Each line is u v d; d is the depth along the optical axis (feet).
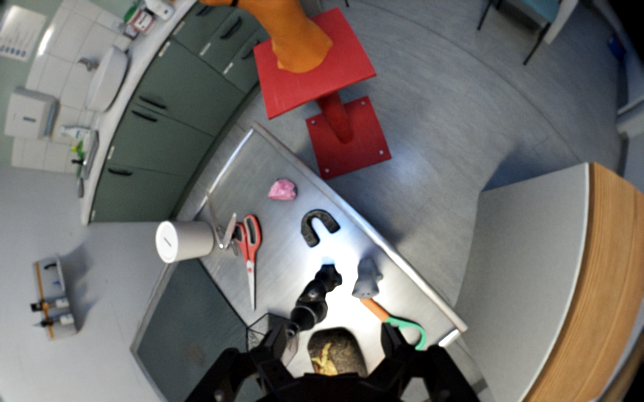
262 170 1.379
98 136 2.756
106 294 2.649
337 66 1.643
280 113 1.844
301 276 1.256
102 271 2.869
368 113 3.812
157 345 1.885
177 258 1.239
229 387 0.295
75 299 2.063
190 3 2.025
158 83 2.746
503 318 1.642
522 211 1.731
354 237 1.149
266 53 1.935
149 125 3.170
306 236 1.200
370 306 1.055
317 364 1.049
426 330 0.973
